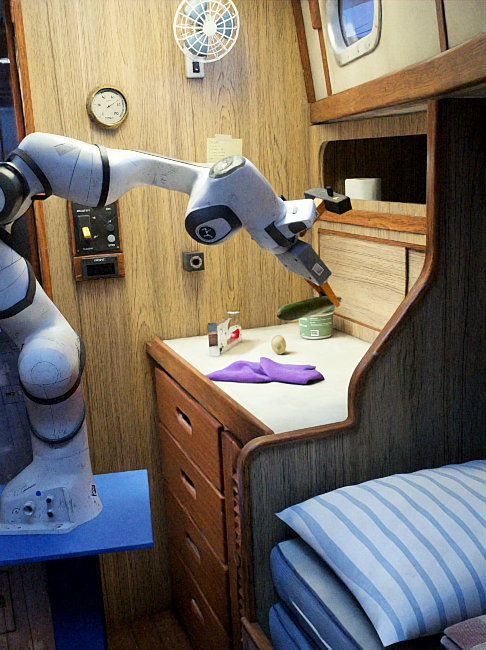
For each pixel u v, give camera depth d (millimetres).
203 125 2005
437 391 1266
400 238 1751
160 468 2166
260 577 1210
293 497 1202
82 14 1836
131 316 2040
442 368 1260
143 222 1999
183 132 1989
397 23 1308
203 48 1849
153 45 1914
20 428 3899
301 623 1079
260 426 1299
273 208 1336
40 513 1449
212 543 1726
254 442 1163
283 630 1147
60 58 1838
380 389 1222
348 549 1000
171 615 2247
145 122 1947
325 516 1081
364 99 1530
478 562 926
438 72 1105
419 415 1263
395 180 2259
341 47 1760
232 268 2121
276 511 1196
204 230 1350
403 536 974
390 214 1765
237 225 1340
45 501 1430
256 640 1173
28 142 1298
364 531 1009
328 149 2156
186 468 1865
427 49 1195
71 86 1861
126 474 1685
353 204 1937
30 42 1806
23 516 1450
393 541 972
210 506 1702
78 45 1847
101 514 1500
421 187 2298
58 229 1920
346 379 1654
